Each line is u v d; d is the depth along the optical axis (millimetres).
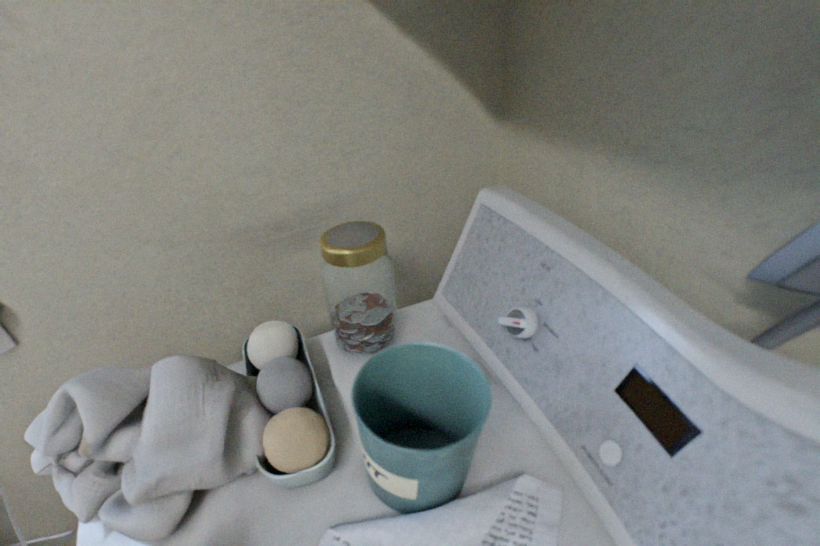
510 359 399
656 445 237
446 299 507
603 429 287
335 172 528
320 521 345
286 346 442
